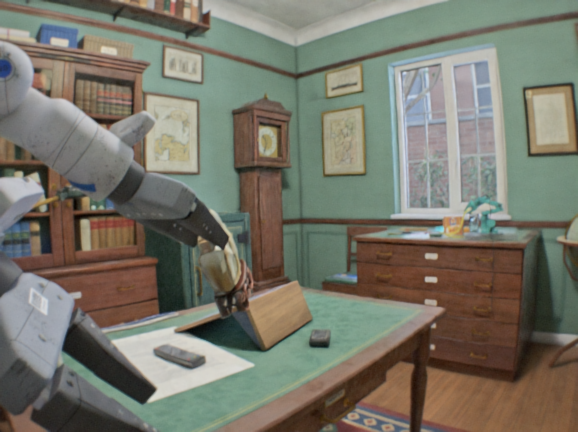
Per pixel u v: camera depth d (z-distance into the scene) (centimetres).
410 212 345.0
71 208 207.9
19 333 17.6
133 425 21.0
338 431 175.6
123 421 20.4
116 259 232.1
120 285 217.9
